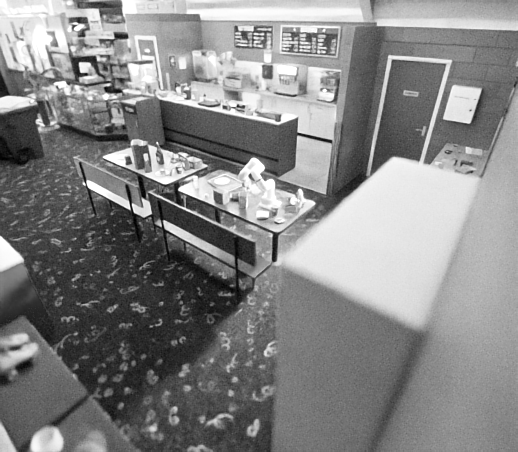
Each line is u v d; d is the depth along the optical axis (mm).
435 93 4697
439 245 1122
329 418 1283
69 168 6140
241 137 5967
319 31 7051
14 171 6014
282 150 5655
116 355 2743
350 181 5719
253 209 3423
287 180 5735
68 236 4231
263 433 2231
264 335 2932
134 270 3672
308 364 1212
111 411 2347
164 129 7334
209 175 4152
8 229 4361
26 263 3759
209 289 3425
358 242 1134
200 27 9009
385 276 985
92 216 4661
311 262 1040
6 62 10994
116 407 2372
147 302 3261
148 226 4447
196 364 2680
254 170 3252
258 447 2157
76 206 4905
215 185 3861
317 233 1180
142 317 3097
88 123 7399
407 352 889
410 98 4932
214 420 2303
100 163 6355
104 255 3899
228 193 3730
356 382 1082
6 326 2460
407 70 4794
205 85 9057
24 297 2643
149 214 3870
